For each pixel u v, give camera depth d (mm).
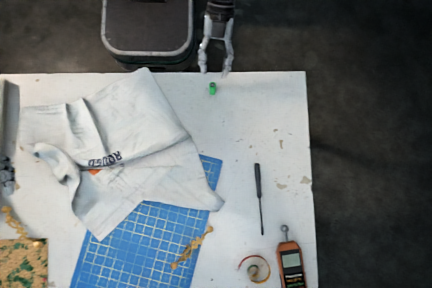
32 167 882
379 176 1759
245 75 935
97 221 861
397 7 1905
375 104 1816
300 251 842
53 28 1831
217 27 760
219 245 865
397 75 1844
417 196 1748
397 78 1841
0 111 872
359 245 1703
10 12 1839
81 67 1803
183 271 851
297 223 879
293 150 907
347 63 1846
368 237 1710
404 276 1686
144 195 863
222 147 903
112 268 847
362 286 1674
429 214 1736
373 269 1687
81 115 903
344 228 1714
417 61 1860
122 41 1556
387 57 1858
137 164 885
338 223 1717
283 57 1842
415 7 1908
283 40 1857
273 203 885
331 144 1777
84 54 1814
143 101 914
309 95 1814
